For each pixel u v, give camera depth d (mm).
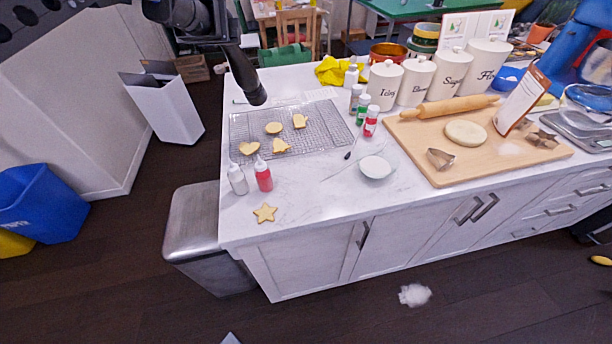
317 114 895
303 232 640
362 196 624
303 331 1166
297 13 2164
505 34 1009
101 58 1793
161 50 3151
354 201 613
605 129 753
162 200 1751
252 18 3525
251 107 943
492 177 657
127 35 2231
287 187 652
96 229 1596
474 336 1133
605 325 1149
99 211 1698
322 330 1167
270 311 1230
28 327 1210
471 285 1290
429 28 1117
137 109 2164
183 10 334
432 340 1127
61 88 1384
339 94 994
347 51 3648
